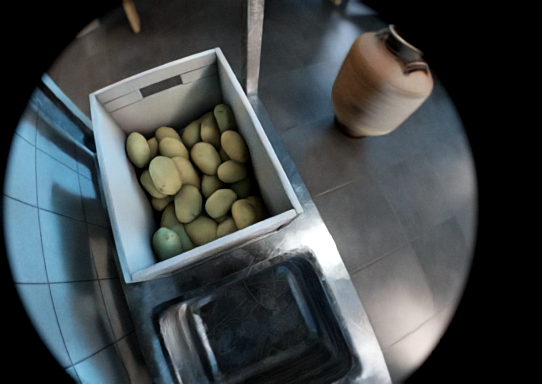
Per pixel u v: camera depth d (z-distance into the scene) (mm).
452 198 768
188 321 467
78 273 407
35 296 278
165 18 1053
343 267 517
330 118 861
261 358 465
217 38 992
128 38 1015
